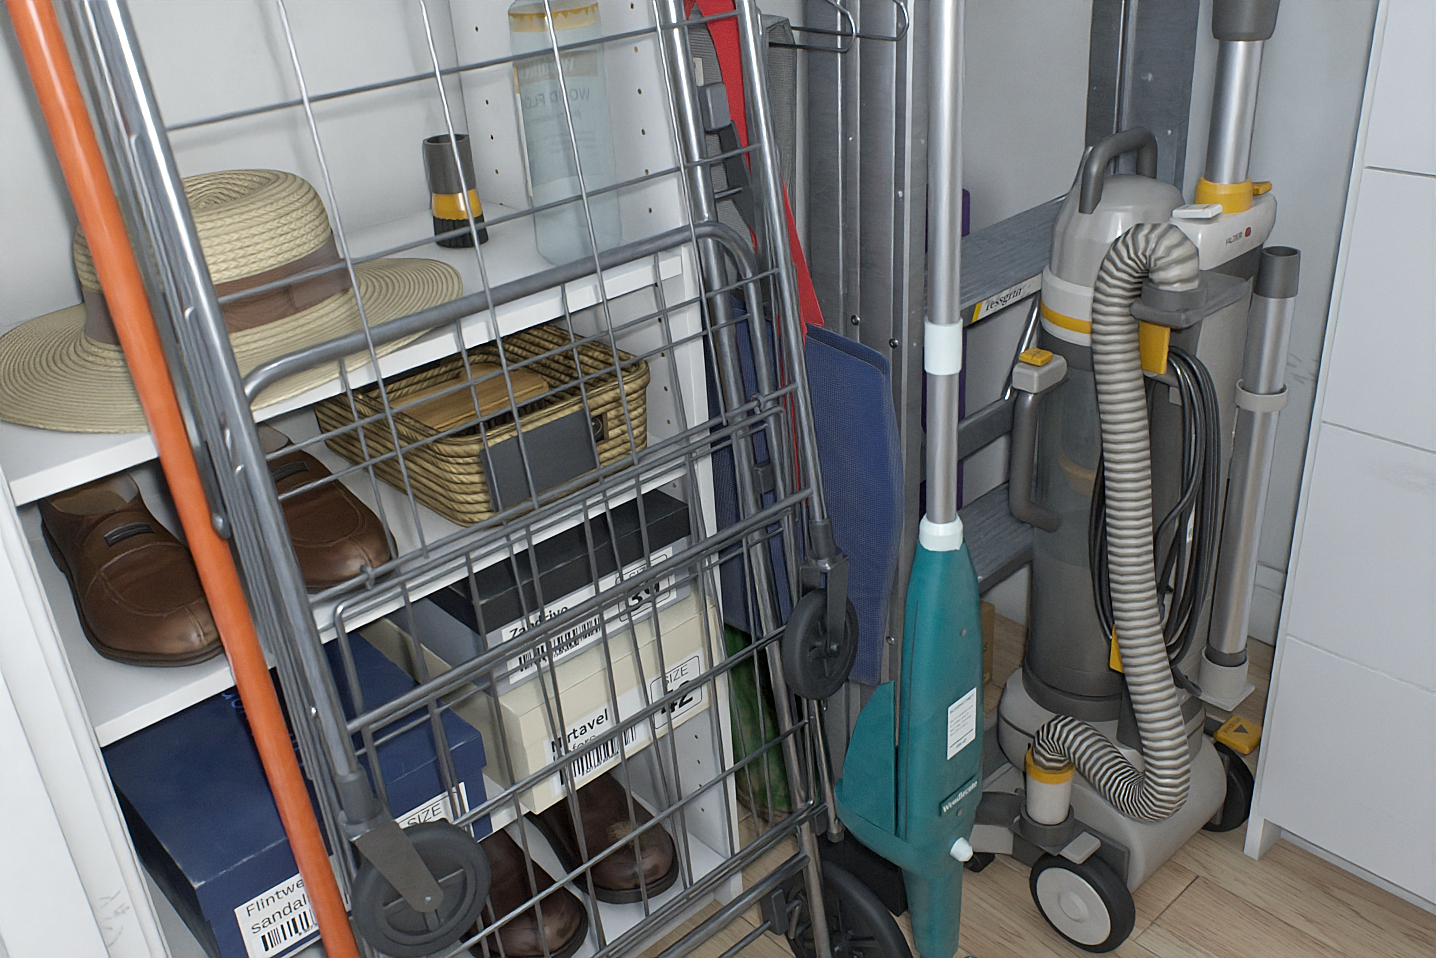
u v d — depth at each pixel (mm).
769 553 1087
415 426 1042
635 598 1165
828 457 1089
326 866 955
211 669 910
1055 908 1339
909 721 1015
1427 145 1032
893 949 1185
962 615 990
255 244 892
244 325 898
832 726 1364
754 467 1057
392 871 820
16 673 784
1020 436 1183
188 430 744
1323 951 1319
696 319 1110
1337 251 1532
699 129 962
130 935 890
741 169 1001
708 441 950
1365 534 1185
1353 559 1203
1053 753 1246
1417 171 1044
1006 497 1428
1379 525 1173
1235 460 1177
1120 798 1154
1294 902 1377
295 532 995
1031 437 1182
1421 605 1170
